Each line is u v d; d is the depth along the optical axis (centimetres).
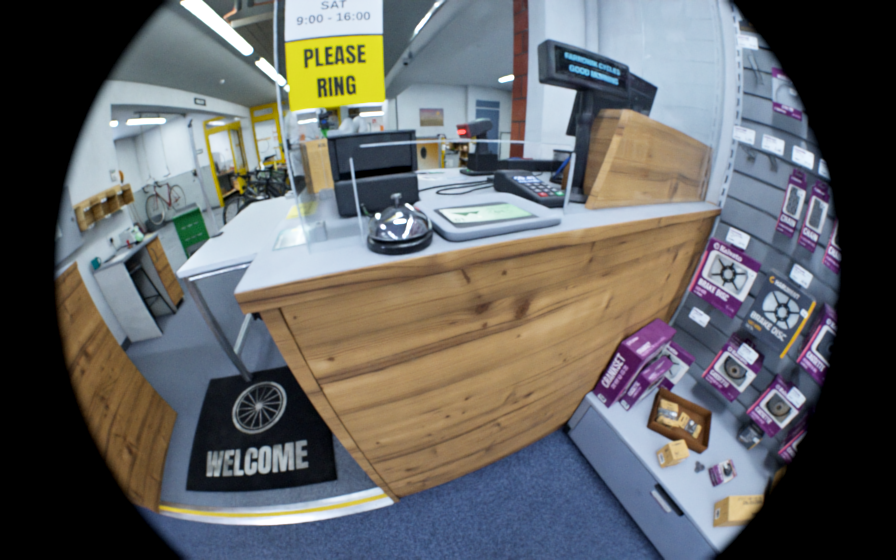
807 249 29.5
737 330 61.9
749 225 53.9
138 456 46.8
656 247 53.0
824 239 24.7
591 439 81.9
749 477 34.3
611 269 48.0
